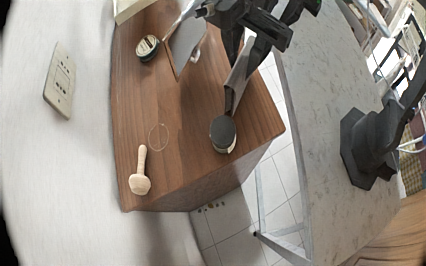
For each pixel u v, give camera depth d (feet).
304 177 1.195
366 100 1.388
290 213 3.500
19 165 0.238
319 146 1.239
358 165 1.107
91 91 1.063
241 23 0.846
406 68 2.362
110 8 1.734
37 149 0.387
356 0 1.891
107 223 0.837
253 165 2.043
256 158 1.730
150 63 1.473
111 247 0.773
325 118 1.323
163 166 1.150
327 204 1.075
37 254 0.197
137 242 1.124
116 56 1.544
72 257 0.414
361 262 1.436
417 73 0.412
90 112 0.998
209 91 1.347
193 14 0.488
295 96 1.399
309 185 1.139
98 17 1.331
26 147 0.306
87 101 0.978
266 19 0.762
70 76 0.748
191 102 1.317
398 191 0.990
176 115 1.283
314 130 1.288
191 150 1.188
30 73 0.362
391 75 1.716
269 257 3.180
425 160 0.949
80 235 0.542
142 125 1.260
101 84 1.269
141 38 1.607
